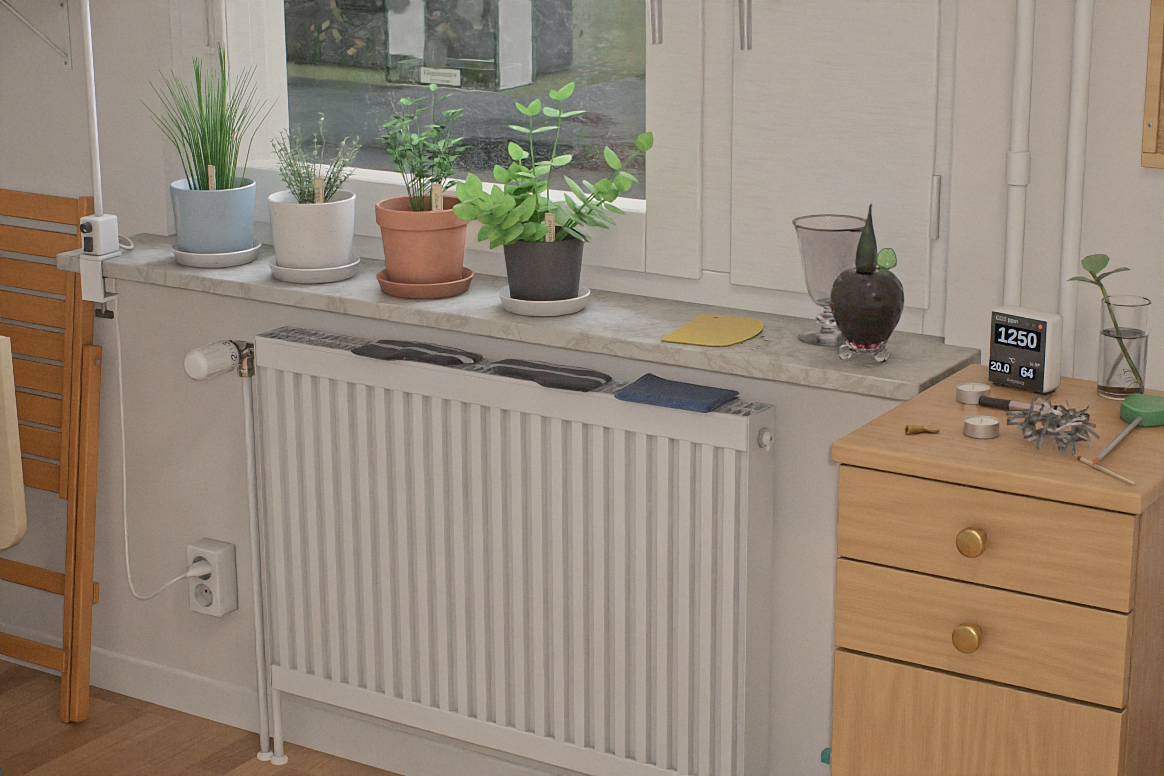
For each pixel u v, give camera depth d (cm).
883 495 232.5
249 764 342.3
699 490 285.8
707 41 284.2
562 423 294.5
